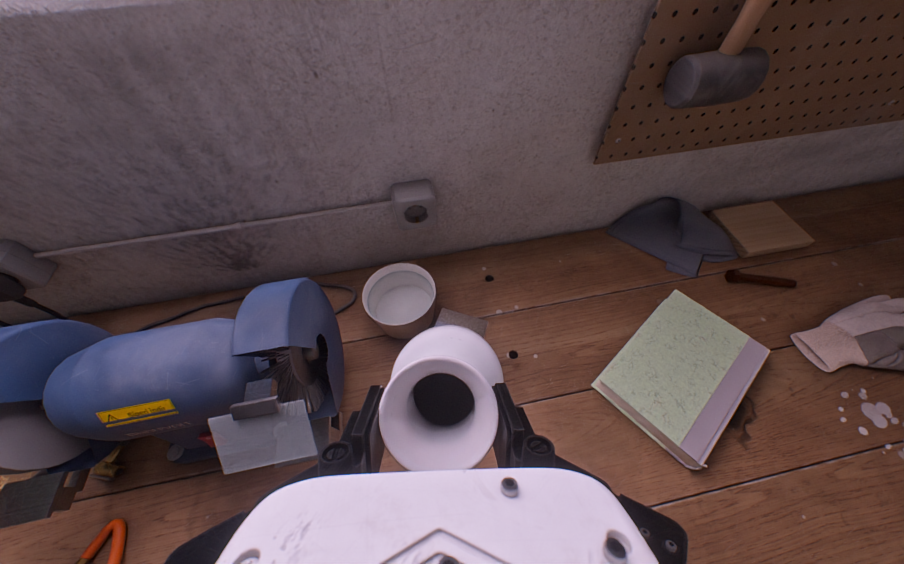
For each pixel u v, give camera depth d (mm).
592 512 78
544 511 77
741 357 482
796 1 364
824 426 462
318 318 401
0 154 354
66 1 273
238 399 347
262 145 402
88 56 301
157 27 294
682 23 359
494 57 371
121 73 316
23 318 573
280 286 350
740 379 464
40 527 411
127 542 401
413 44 345
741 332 504
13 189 387
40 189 393
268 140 399
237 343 302
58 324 366
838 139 610
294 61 336
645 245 646
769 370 508
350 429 136
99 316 578
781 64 426
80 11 276
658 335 503
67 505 377
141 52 306
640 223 668
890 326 513
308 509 77
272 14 302
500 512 76
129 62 310
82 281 529
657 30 360
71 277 517
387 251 620
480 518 75
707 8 351
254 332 306
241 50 320
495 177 520
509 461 130
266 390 290
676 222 653
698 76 356
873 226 670
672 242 645
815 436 456
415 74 369
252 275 599
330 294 597
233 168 420
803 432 459
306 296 374
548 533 72
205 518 413
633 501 105
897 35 425
